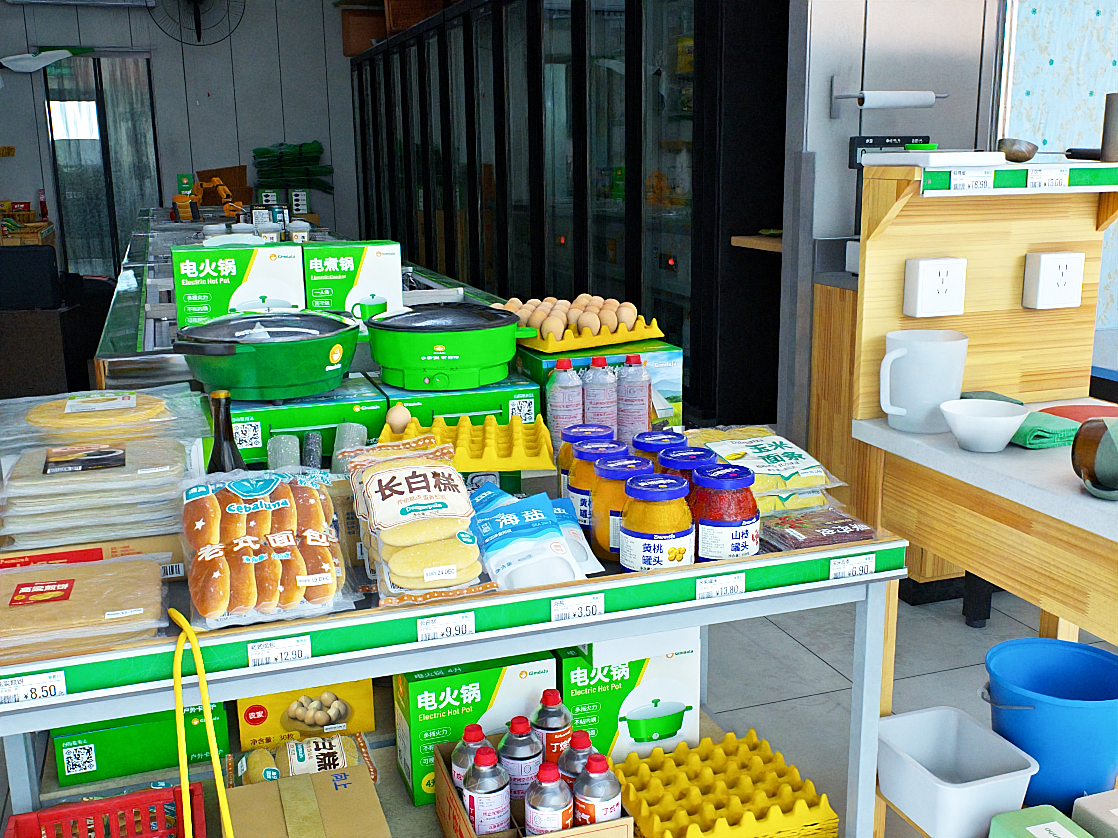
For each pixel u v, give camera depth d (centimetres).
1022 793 165.6
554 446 210.9
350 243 239.9
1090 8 271.8
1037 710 169.0
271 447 194.0
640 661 195.1
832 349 333.0
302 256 236.7
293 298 234.2
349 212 1075.0
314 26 1030.3
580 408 210.5
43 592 136.5
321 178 1060.1
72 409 181.1
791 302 342.9
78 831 162.8
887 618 178.6
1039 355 182.8
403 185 889.9
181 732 127.4
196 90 1005.7
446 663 143.2
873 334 171.7
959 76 342.4
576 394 208.9
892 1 329.8
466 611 139.5
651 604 147.9
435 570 138.7
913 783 168.4
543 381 214.1
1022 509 144.5
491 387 210.8
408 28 797.3
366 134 991.4
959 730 181.2
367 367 231.0
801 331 342.3
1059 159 278.2
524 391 211.3
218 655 130.4
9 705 123.4
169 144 1011.2
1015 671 186.3
